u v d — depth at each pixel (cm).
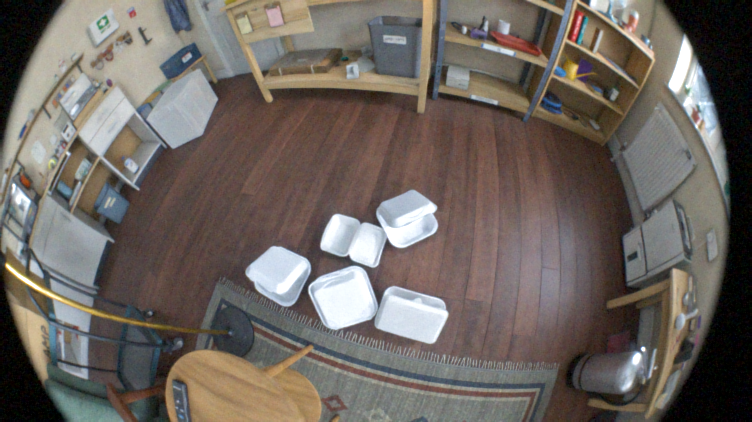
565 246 84.8
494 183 106.5
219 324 82.6
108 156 124.6
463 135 124.2
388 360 74.0
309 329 82.5
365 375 71.8
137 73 126.5
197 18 135.2
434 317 68.4
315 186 116.4
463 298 82.6
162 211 123.2
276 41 162.2
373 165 119.0
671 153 36.0
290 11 90.6
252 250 102.4
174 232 113.0
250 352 78.2
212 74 199.6
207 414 26.8
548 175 105.2
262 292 87.9
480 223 97.2
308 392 53.4
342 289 75.1
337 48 147.7
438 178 111.2
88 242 87.1
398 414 62.1
